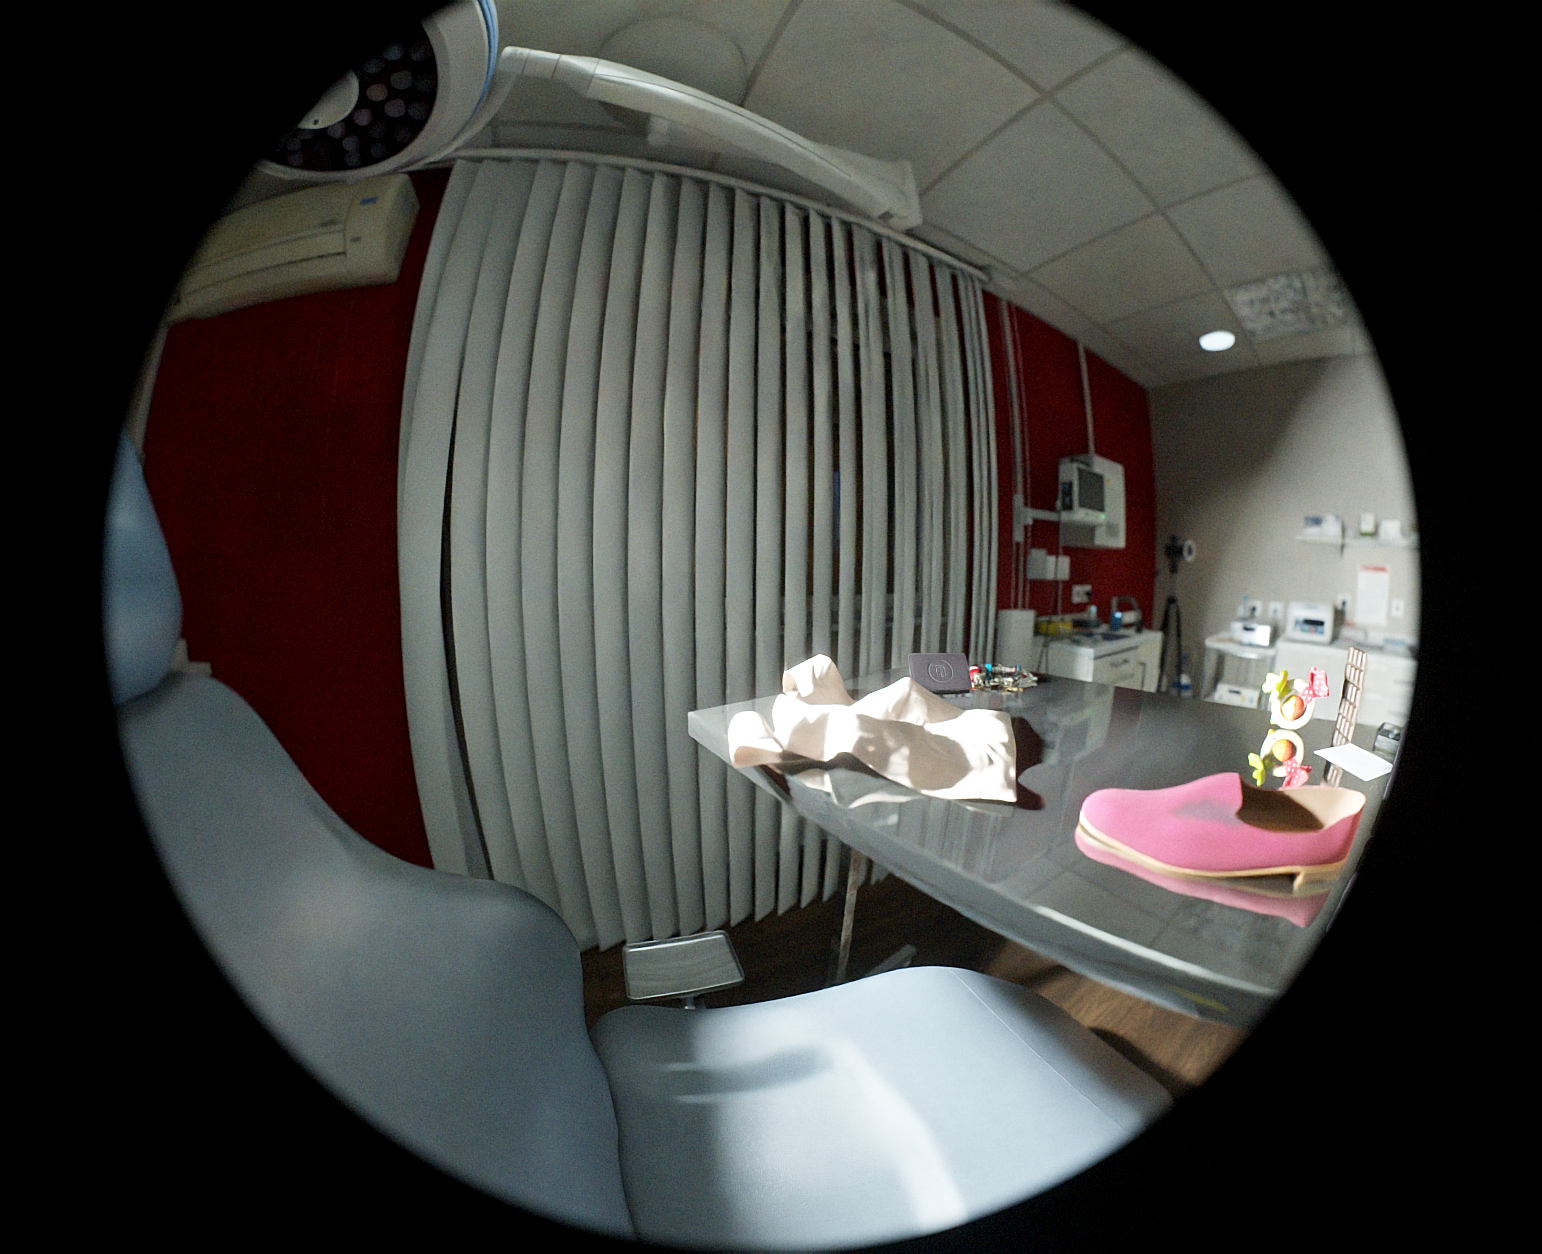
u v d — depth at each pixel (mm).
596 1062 300
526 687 1023
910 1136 266
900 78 686
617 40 536
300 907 146
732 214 1217
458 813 982
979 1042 379
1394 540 804
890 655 1717
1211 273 1041
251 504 766
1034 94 624
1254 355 1440
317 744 877
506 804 1006
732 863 1228
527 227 886
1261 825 200
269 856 143
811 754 458
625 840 1113
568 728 1035
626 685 1116
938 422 1416
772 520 1216
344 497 889
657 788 1147
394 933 207
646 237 1007
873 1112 313
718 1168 250
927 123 829
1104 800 284
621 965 1066
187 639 676
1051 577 1715
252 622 787
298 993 103
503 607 971
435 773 887
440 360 851
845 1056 395
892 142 926
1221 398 1826
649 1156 251
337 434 863
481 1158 107
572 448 1003
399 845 973
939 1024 420
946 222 1263
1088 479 1543
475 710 952
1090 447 1948
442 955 235
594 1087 265
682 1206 190
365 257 728
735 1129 307
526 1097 187
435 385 852
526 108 722
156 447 564
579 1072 265
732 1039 427
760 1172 246
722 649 1210
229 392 687
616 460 1055
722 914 1255
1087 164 808
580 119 809
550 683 1031
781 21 539
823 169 736
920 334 1358
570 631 1031
